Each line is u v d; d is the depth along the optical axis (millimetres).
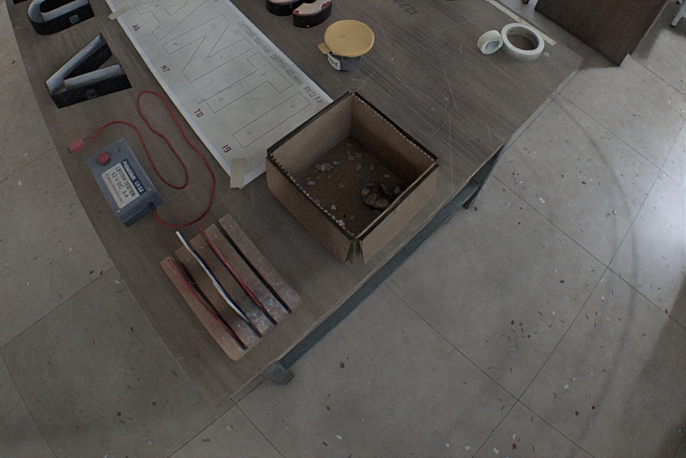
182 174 662
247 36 883
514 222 1576
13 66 1572
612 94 2123
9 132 1369
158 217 592
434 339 1252
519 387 1180
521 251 1502
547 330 1318
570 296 1409
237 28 893
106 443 819
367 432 1031
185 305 530
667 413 1142
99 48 747
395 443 1021
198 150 693
